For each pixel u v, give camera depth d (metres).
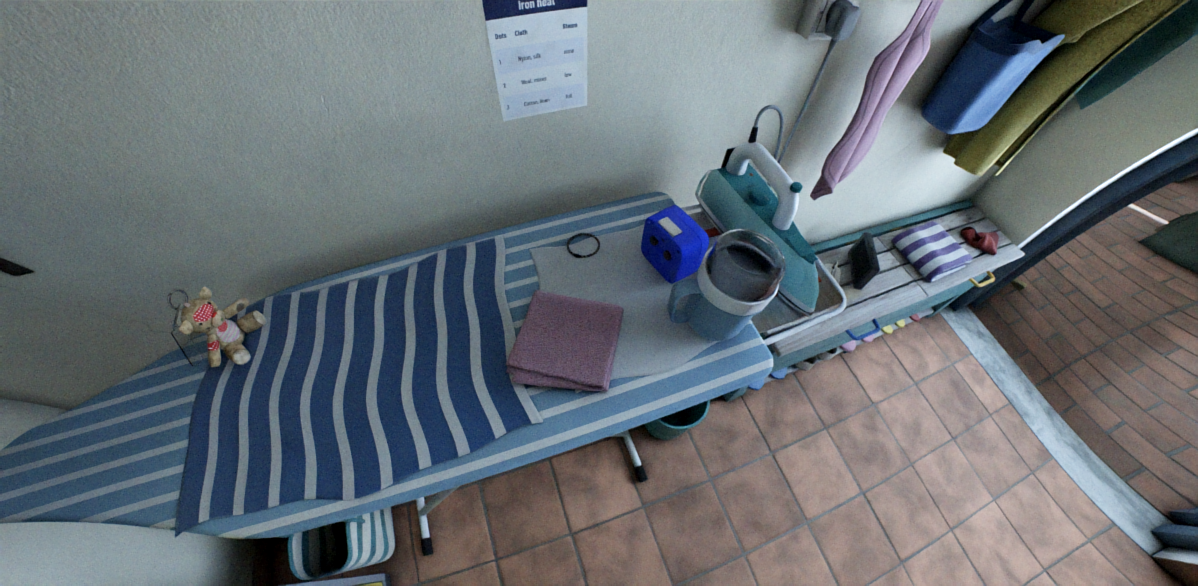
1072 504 1.151
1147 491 1.172
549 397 0.507
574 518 1.190
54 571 0.595
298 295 0.591
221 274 0.565
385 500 0.437
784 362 1.177
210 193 0.458
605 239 0.652
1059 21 0.616
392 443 0.472
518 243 0.650
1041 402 1.360
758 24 0.527
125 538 0.703
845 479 1.239
